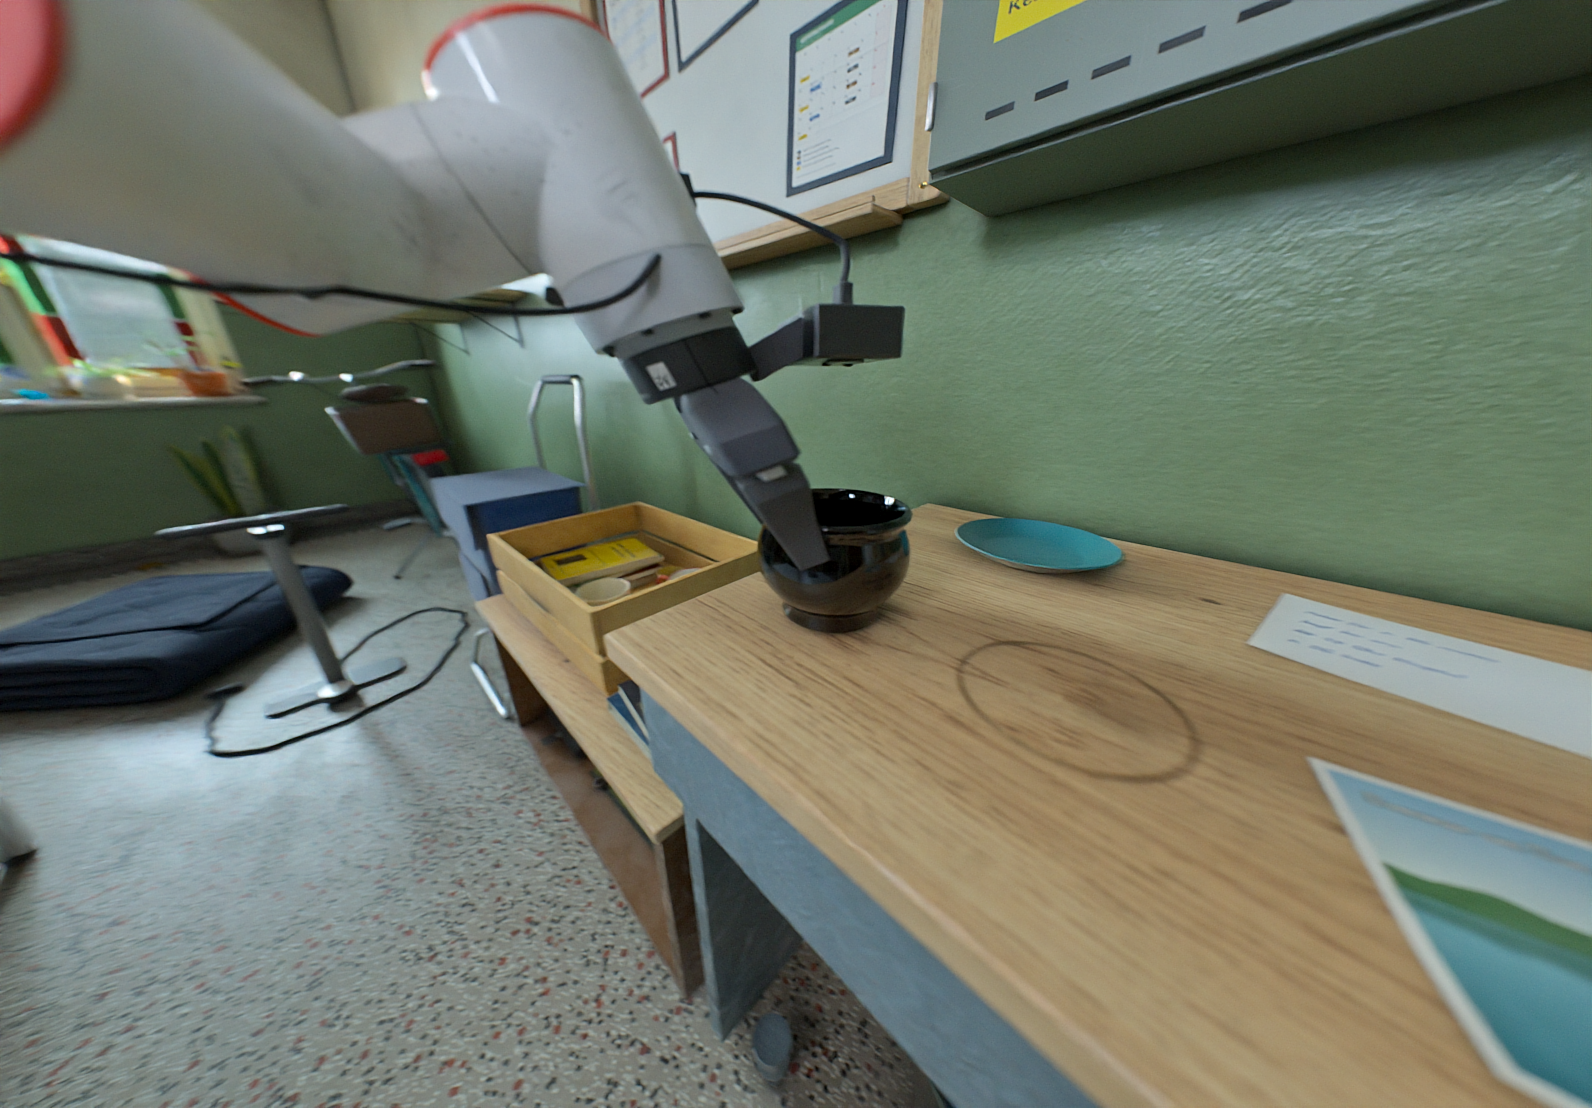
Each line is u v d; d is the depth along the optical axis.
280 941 0.623
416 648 1.300
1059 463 0.449
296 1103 0.483
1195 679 0.230
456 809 0.811
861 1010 0.547
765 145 0.579
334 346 2.239
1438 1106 0.096
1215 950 0.123
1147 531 0.414
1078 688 0.225
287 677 1.181
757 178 0.602
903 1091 0.485
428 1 1.211
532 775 0.878
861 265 0.540
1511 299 0.262
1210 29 0.232
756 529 0.823
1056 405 0.437
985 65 0.301
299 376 1.764
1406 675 0.230
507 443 1.817
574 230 0.176
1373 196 0.285
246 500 1.996
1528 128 0.246
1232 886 0.138
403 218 0.156
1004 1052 0.143
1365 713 0.206
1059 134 0.293
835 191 0.529
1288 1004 0.112
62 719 1.044
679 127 0.677
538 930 0.631
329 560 1.951
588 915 0.648
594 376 1.114
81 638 1.145
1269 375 0.336
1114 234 0.375
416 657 1.258
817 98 0.512
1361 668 0.236
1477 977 0.116
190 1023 0.545
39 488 1.776
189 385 1.998
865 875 0.150
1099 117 0.273
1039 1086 0.137
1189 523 0.391
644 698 0.291
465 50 0.154
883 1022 0.191
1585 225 0.242
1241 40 0.226
